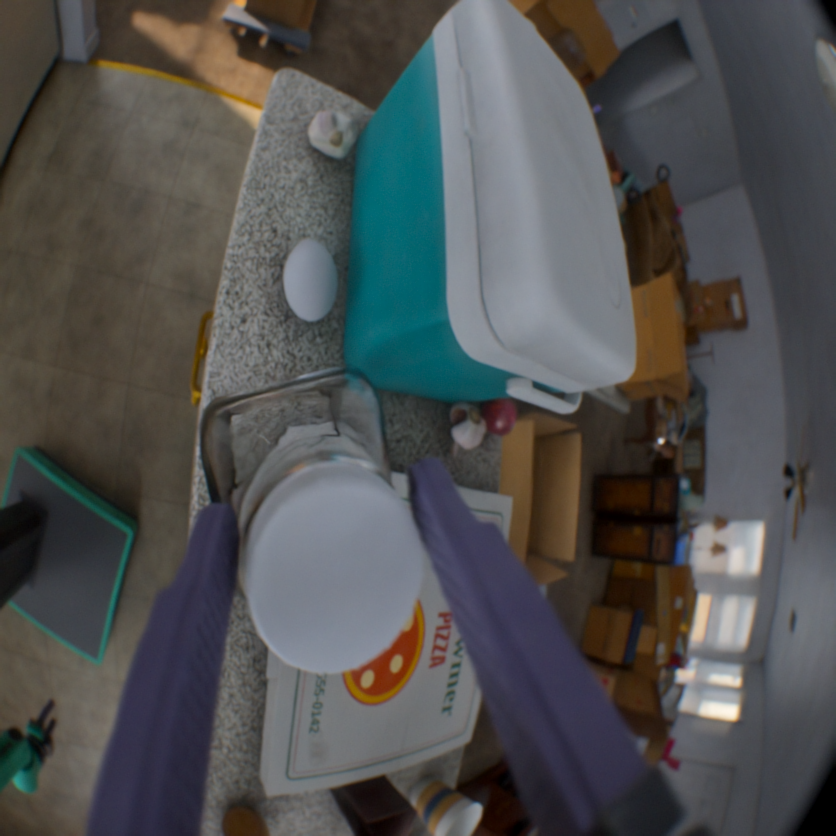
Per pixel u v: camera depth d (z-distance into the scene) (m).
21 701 0.641
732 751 1.008
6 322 0.795
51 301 0.901
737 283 2.932
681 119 2.758
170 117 1.145
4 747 0.221
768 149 1.187
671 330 1.037
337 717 0.355
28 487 0.664
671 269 2.835
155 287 1.113
